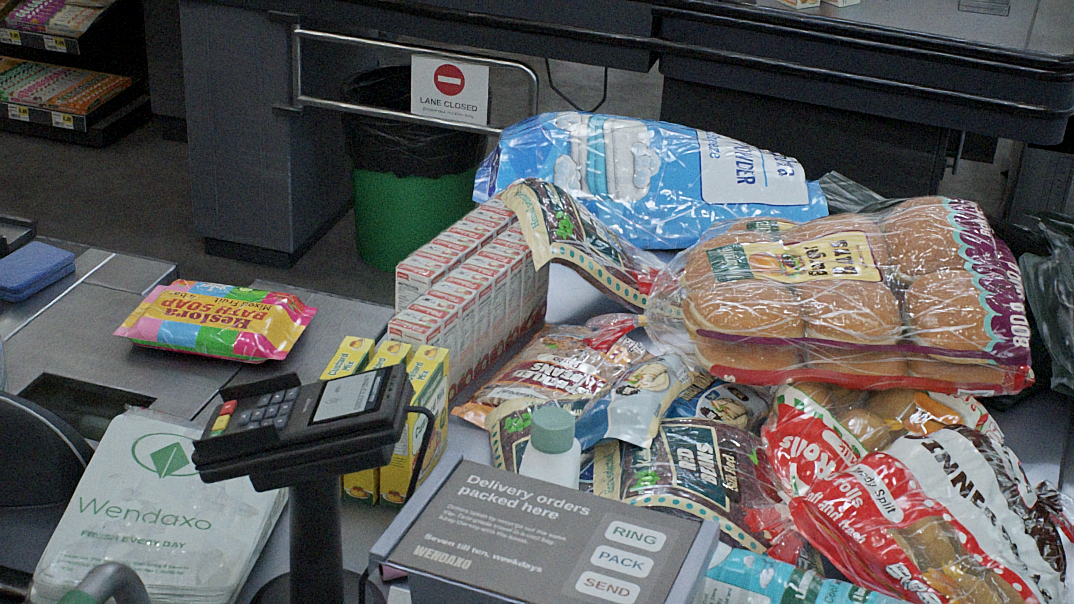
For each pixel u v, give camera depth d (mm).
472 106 3259
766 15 2883
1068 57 2720
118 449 1360
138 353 1636
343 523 1397
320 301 1767
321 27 3525
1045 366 1715
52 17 4202
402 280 1621
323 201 3746
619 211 1959
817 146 3037
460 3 3095
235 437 1134
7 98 4333
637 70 3050
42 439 1340
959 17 3023
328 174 3744
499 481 1146
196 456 1148
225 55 3411
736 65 2962
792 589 1140
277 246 3617
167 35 4177
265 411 1175
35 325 1678
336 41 3277
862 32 2826
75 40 4084
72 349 1636
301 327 1672
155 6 4145
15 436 1336
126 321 1662
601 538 1088
